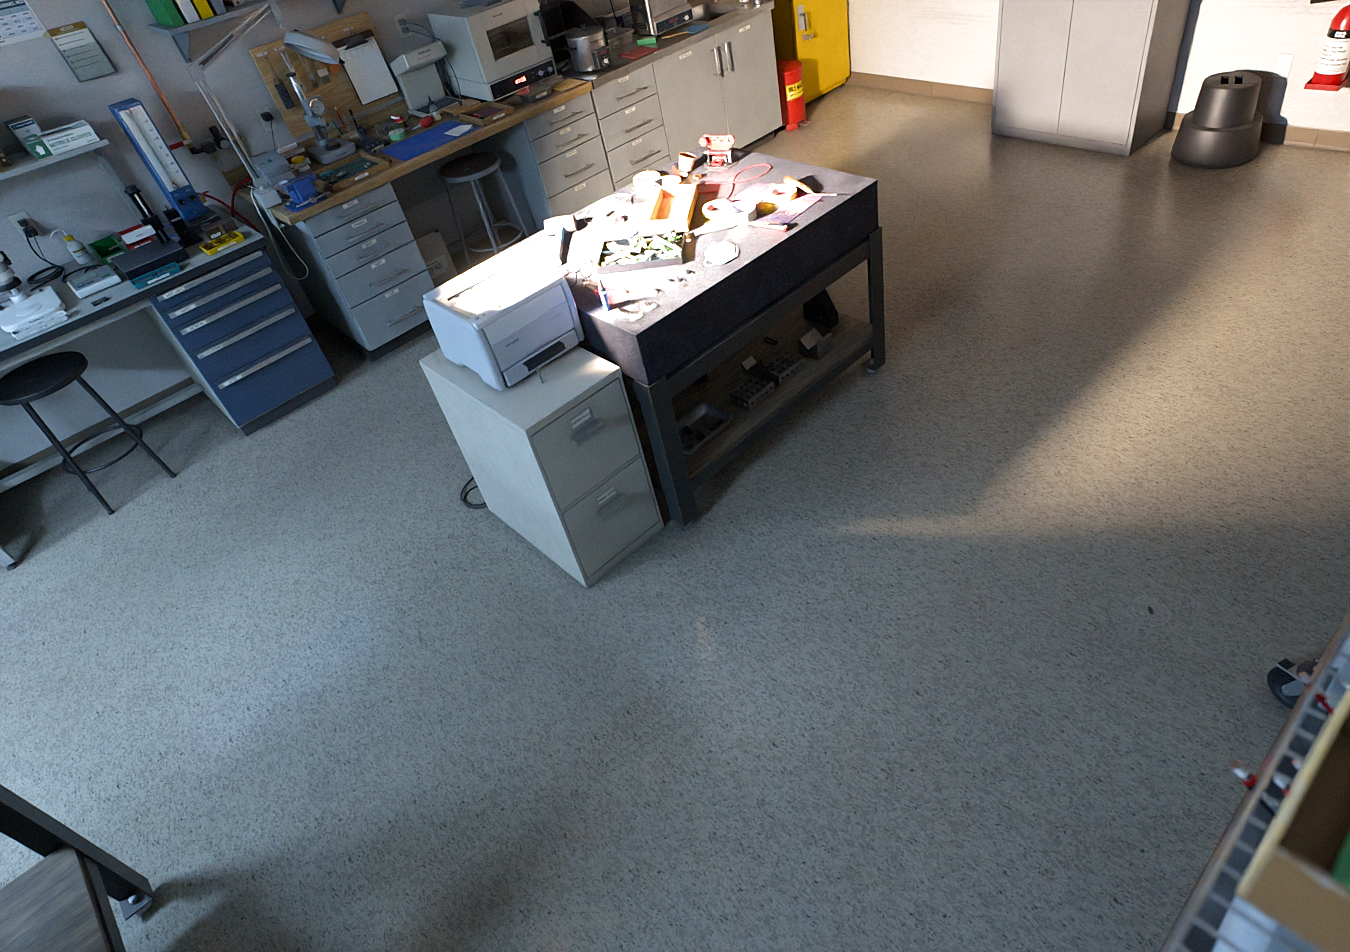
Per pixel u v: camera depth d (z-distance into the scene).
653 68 4.829
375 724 2.675
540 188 4.666
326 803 2.489
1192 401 3.193
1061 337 3.627
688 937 2.050
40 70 3.554
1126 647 2.453
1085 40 4.622
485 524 3.312
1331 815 0.629
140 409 4.304
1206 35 4.598
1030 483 3.008
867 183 3.080
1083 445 3.110
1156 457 3.004
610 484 2.838
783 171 3.281
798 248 2.924
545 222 3.121
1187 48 4.696
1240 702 2.274
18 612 3.362
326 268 4.004
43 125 3.625
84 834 2.547
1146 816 2.092
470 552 3.205
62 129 3.528
